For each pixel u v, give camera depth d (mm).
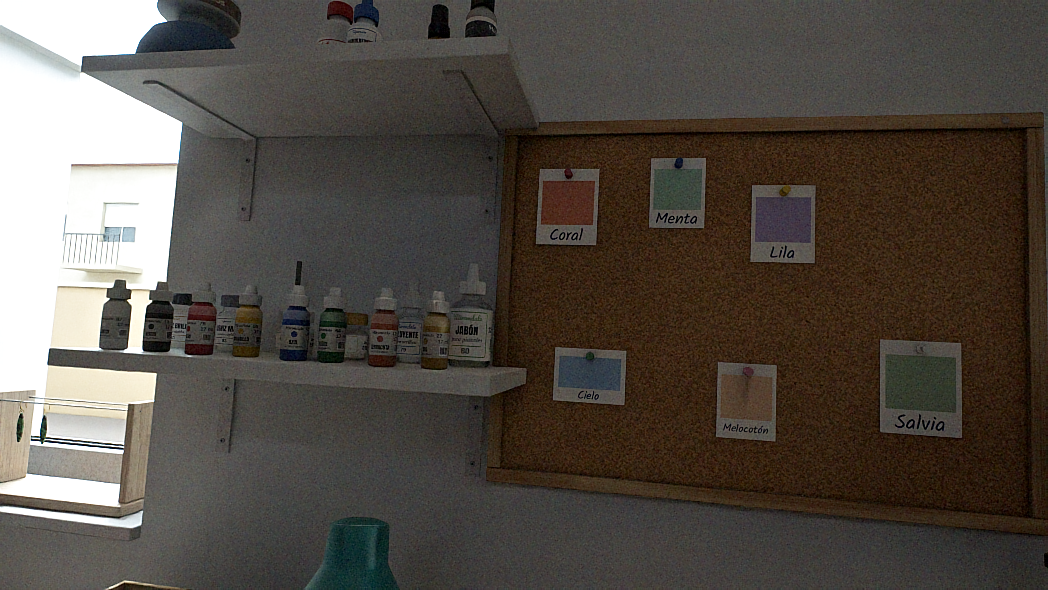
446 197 703
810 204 613
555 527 646
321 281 723
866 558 588
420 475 679
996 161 586
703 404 616
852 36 633
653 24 675
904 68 621
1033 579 560
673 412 621
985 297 577
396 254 708
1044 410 555
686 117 659
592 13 689
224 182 761
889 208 600
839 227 607
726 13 661
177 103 653
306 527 699
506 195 671
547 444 643
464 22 718
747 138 632
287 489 708
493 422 651
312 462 705
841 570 591
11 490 805
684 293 630
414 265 703
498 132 691
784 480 596
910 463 576
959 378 574
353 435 698
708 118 654
